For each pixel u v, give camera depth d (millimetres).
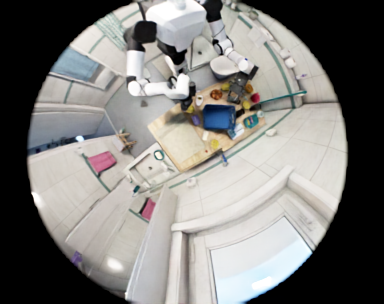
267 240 103
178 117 629
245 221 209
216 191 402
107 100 1184
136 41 102
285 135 326
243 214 239
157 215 292
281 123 435
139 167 995
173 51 254
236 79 332
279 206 156
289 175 176
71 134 732
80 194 411
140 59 182
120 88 1159
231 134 639
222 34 147
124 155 1485
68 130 609
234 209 240
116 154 1287
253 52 363
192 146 713
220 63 719
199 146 711
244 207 221
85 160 646
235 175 414
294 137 254
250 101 558
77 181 438
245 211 231
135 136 1564
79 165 534
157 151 778
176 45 197
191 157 759
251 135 648
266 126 581
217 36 167
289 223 88
